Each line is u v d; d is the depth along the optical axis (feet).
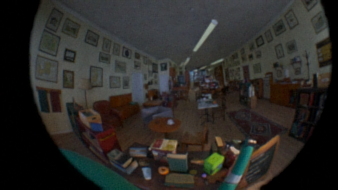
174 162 1.279
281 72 6.882
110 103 8.253
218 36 13.818
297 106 1.522
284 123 2.471
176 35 12.914
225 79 32.725
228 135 4.951
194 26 10.760
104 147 1.536
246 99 10.028
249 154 0.564
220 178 0.639
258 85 12.364
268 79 9.327
